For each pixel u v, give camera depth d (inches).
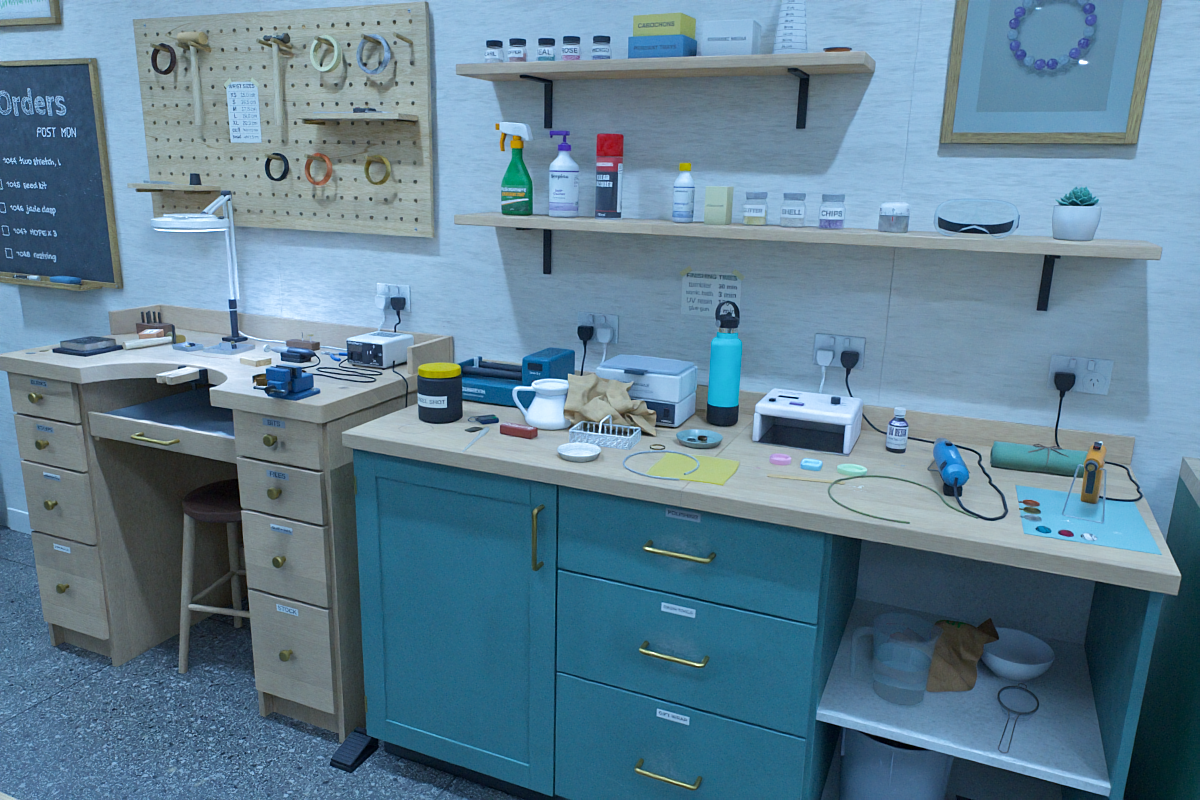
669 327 87.73
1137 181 69.15
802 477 68.13
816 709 66.36
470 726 80.10
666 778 70.60
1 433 136.37
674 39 76.01
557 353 86.17
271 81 99.25
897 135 75.39
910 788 68.67
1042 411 75.57
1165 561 54.71
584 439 76.43
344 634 87.60
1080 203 66.88
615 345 90.58
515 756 78.70
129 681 100.07
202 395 108.56
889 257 77.83
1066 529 58.57
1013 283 74.28
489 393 86.69
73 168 116.23
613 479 67.17
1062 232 67.68
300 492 83.62
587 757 75.17
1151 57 66.29
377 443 75.86
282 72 98.36
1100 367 72.73
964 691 69.79
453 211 94.88
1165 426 72.09
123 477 100.38
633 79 83.65
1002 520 60.64
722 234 75.88
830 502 63.22
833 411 73.75
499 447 73.98
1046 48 69.12
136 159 112.07
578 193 84.84
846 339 80.33
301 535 84.84
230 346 102.06
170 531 107.31
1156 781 67.03
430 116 92.45
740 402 85.78
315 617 86.55
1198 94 66.39
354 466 78.59
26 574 125.22
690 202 79.71
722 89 80.49
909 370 79.27
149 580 105.39
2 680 99.81
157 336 105.38
